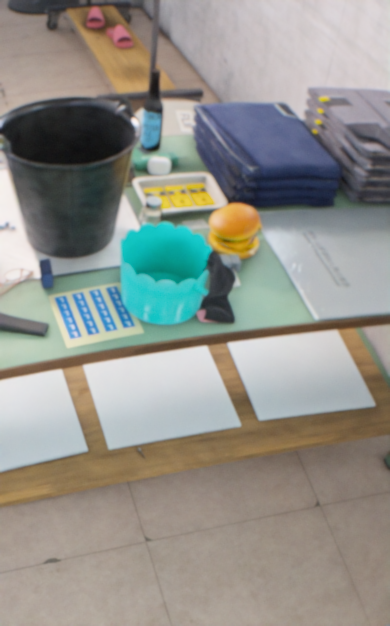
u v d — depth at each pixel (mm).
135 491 2044
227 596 1907
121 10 3493
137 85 2923
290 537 1994
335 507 2044
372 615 1895
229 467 2092
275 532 1999
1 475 1795
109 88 3157
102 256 1418
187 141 1654
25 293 1362
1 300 1352
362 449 2144
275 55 2468
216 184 1563
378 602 1913
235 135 1493
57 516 2000
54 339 1305
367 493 2071
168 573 1932
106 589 1906
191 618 1876
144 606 1888
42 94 3114
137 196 1526
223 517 2015
